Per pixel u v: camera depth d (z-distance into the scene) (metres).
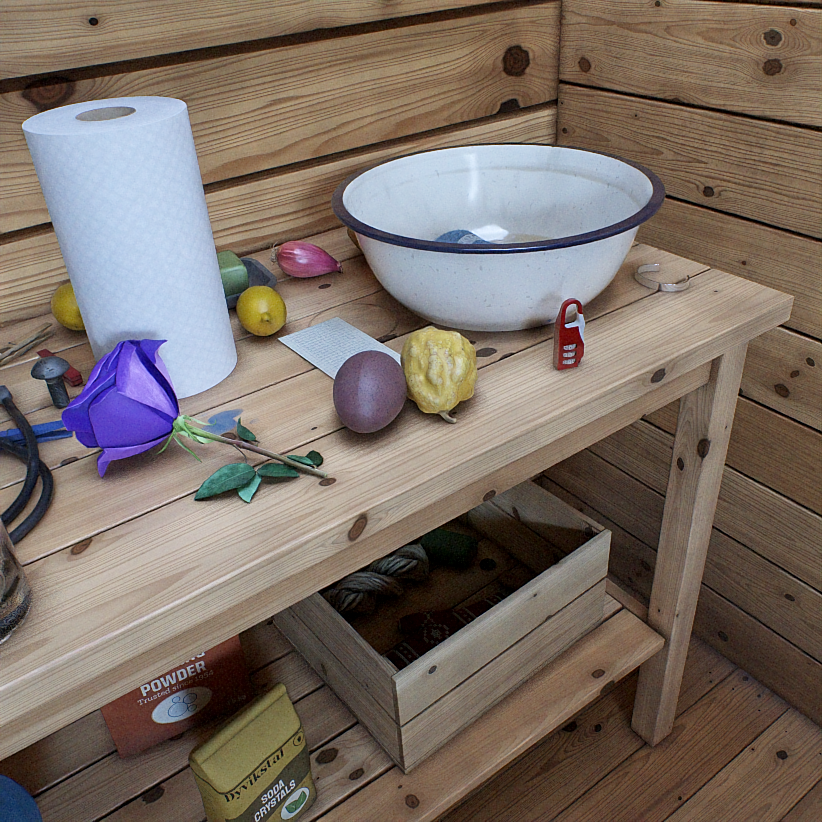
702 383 0.837
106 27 0.788
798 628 1.159
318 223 1.023
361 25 0.958
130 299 0.645
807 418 1.020
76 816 0.892
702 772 1.147
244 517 0.564
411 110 1.034
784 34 0.870
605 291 0.837
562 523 1.050
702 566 1.009
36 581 0.521
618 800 1.119
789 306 0.807
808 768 1.143
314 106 0.952
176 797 0.905
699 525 0.953
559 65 1.145
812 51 0.852
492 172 0.937
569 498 1.506
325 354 0.753
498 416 0.652
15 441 0.651
